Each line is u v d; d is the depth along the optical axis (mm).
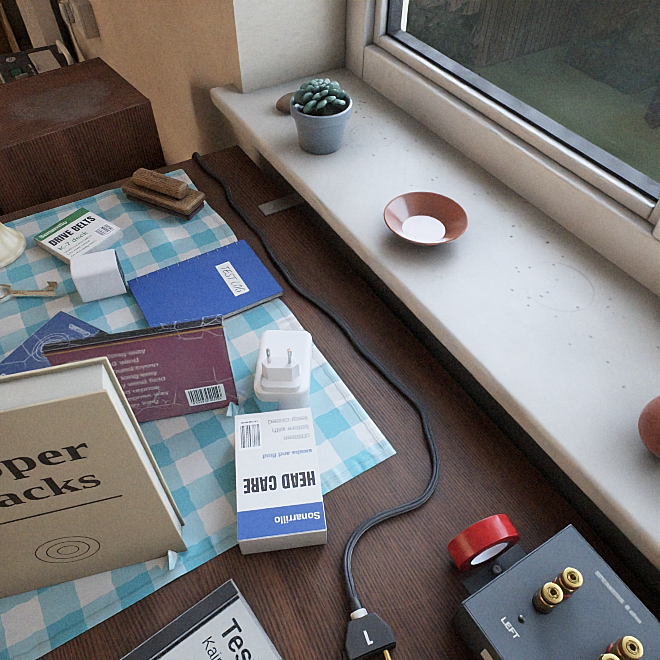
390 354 602
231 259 684
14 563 401
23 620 428
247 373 583
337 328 626
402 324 631
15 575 415
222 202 774
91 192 785
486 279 593
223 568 456
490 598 400
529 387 503
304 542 458
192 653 408
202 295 643
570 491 538
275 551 465
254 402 560
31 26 2178
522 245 630
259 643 413
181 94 1136
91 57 1861
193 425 542
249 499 461
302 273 683
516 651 378
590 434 472
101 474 346
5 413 282
